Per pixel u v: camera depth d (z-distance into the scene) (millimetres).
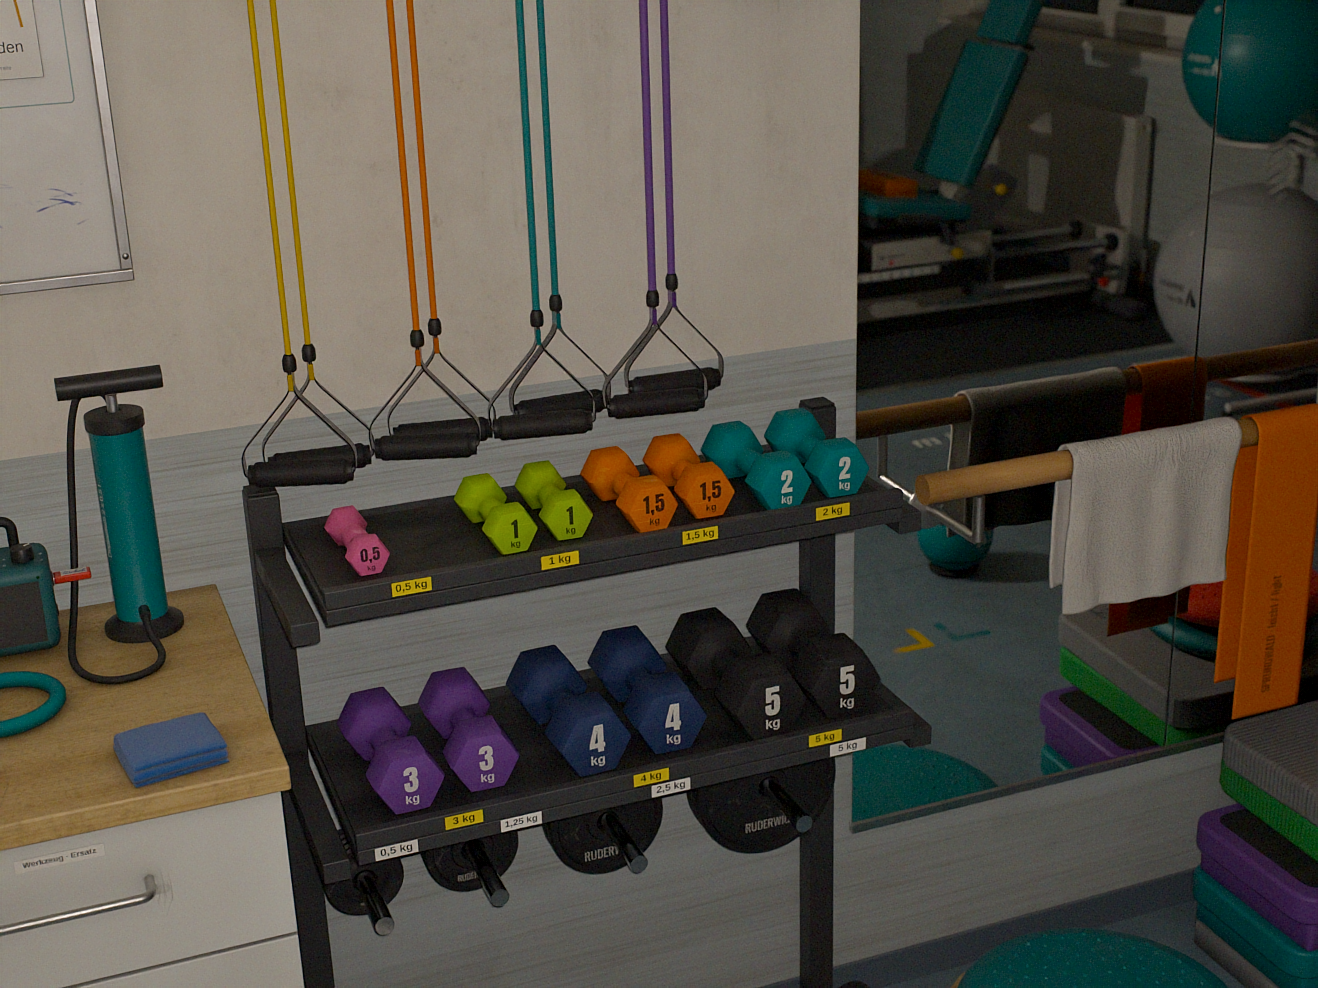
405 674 2375
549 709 2252
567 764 2175
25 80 1955
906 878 2820
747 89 2286
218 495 2200
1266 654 2711
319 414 2126
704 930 2703
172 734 1814
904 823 2781
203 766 1786
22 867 1729
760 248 2366
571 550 2033
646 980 2693
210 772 1781
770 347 2420
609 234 2280
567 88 2197
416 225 2182
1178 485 2528
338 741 2248
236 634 2268
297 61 2067
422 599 1983
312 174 2115
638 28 2206
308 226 2133
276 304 2150
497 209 2214
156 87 2018
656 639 2503
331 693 2344
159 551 2081
